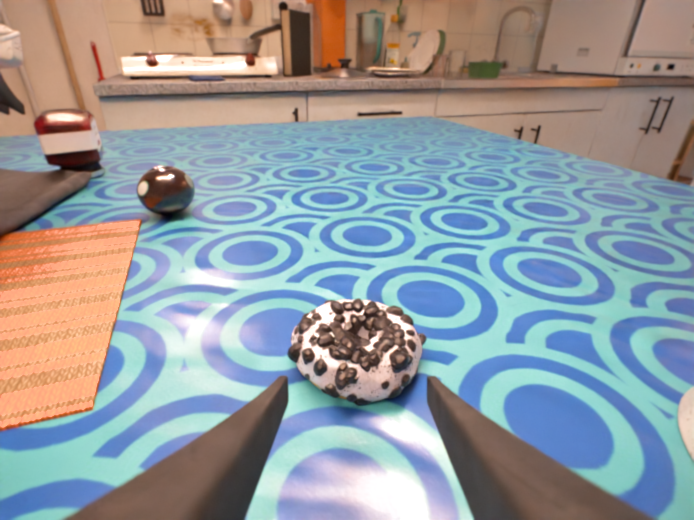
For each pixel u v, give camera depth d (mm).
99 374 234
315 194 543
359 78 1292
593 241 417
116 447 194
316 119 1263
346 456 191
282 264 364
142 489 73
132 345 261
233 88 1113
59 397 218
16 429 202
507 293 324
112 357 251
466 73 1883
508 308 305
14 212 430
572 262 374
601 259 380
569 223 461
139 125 1090
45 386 225
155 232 424
